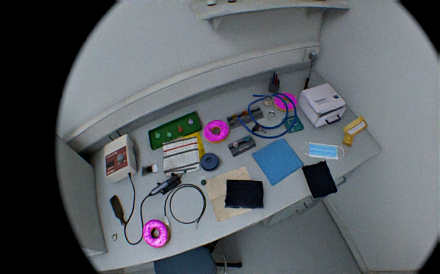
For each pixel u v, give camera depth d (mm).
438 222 491
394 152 714
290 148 767
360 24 592
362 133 824
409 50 445
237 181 685
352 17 607
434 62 361
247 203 645
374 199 941
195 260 782
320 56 937
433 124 464
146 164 723
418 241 624
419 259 603
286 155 754
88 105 555
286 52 819
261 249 1369
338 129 830
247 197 659
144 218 613
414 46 414
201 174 712
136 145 765
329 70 925
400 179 715
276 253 1354
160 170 713
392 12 415
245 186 676
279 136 792
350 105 892
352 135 782
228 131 781
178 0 455
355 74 769
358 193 1078
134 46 509
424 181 570
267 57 801
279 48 804
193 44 638
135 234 578
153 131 796
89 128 592
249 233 1431
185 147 752
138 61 568
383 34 517
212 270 771
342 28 696
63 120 494
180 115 848
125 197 646
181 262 768
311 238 1412
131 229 585
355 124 701
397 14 400
